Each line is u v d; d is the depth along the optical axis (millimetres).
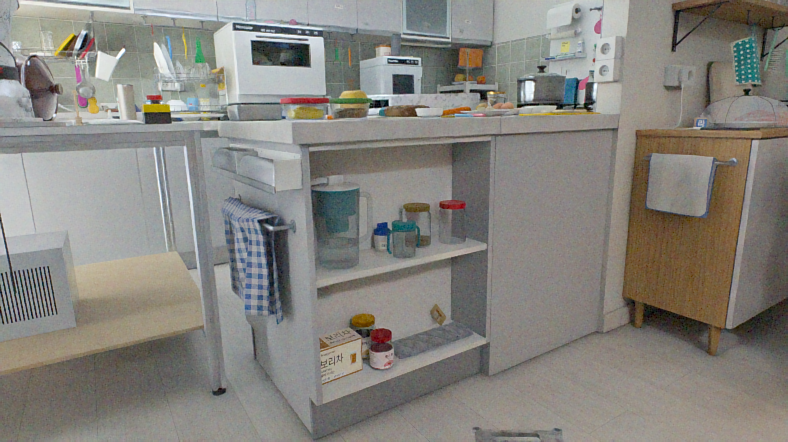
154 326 1472
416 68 3400
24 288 1394
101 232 2431
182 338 1898
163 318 1530
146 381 1589
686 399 1432
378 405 1385
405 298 1551
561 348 1757
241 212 1333
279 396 1489
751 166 1478
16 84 1200
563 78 2117
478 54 4123
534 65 3792
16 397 1511
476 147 1451
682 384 1511
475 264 1528
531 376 1574
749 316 1661
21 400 1494
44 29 2703
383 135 1166
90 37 2827
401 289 1535
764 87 2308
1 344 1372
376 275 1471
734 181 1521
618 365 1632
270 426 1345
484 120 1341
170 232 2300
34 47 2692
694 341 1791
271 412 1409
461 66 4141
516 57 3936
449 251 1390
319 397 1219
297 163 1082
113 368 1677
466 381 1552
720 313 1608
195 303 1650
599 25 3215
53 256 1417
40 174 2251
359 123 1124
